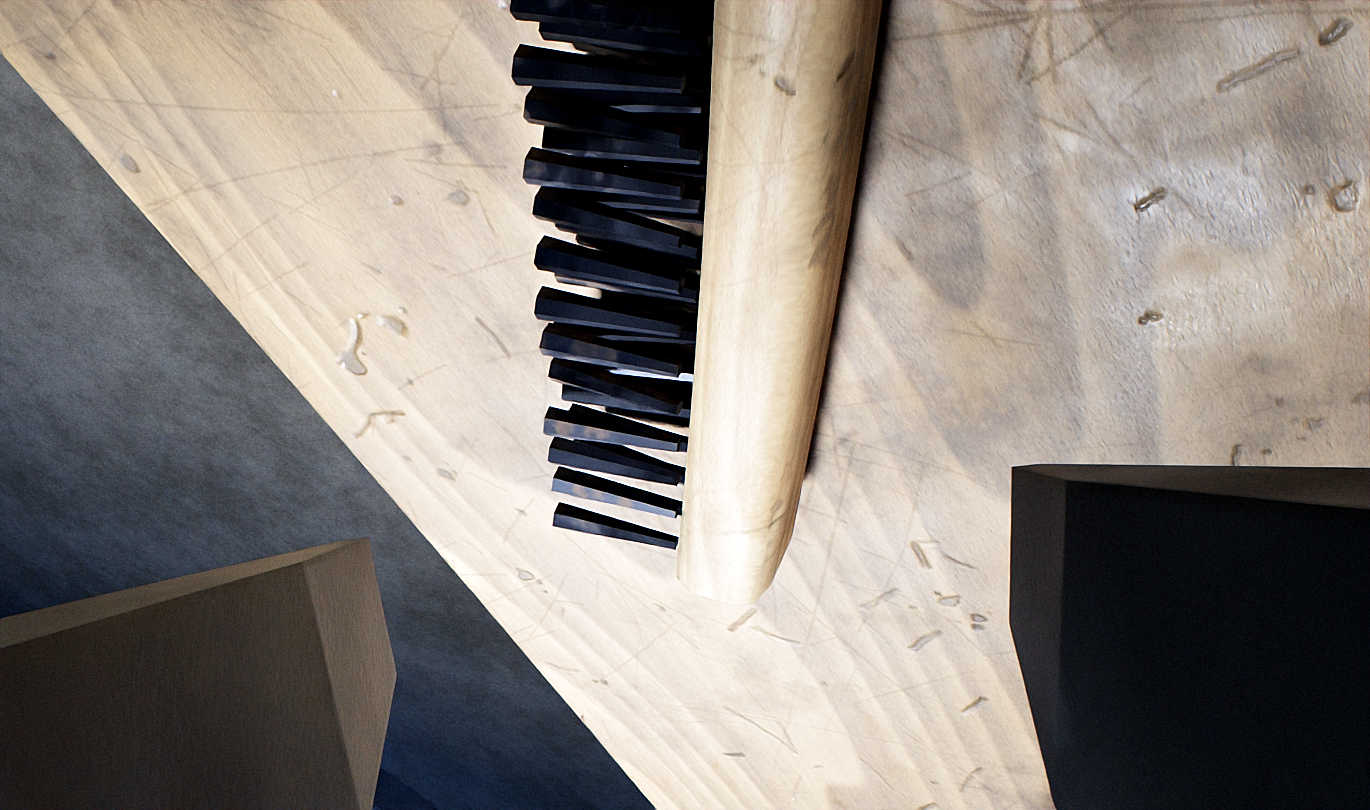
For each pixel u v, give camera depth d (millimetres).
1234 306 203
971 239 215
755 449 232
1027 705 297
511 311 272
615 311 228
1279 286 197
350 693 92
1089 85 187
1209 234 196
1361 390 204
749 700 341
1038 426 238
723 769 370
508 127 237
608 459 258
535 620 354
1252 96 178
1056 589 75
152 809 70
